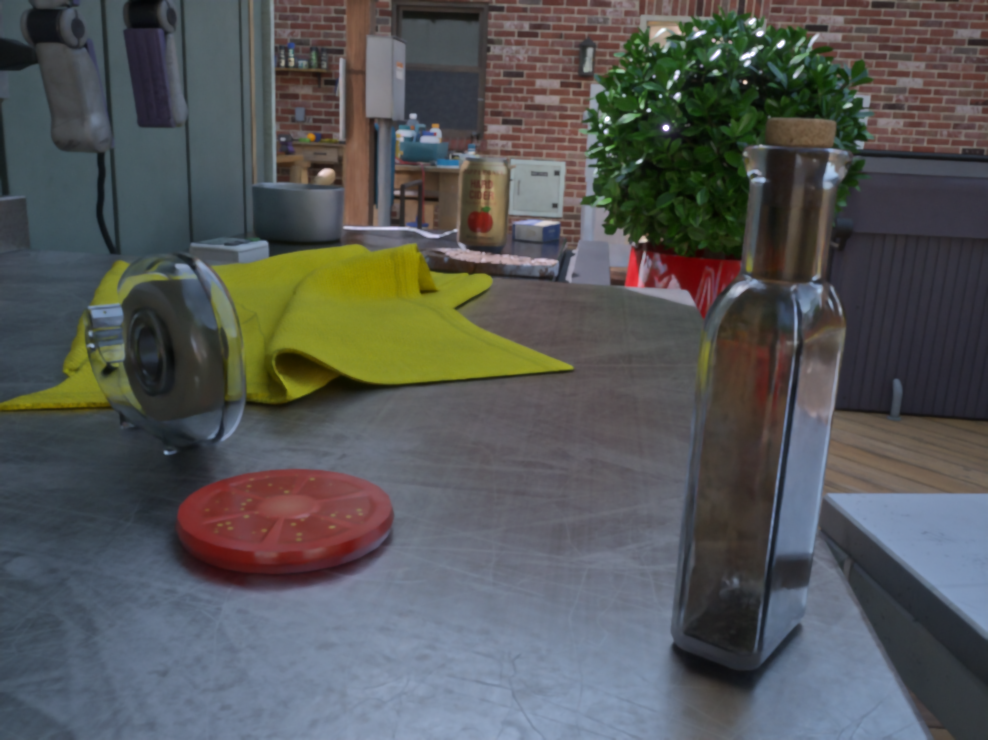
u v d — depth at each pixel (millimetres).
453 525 309
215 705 209
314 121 8744
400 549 290
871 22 8006
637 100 1914
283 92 8712
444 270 1048
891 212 3481
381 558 283
